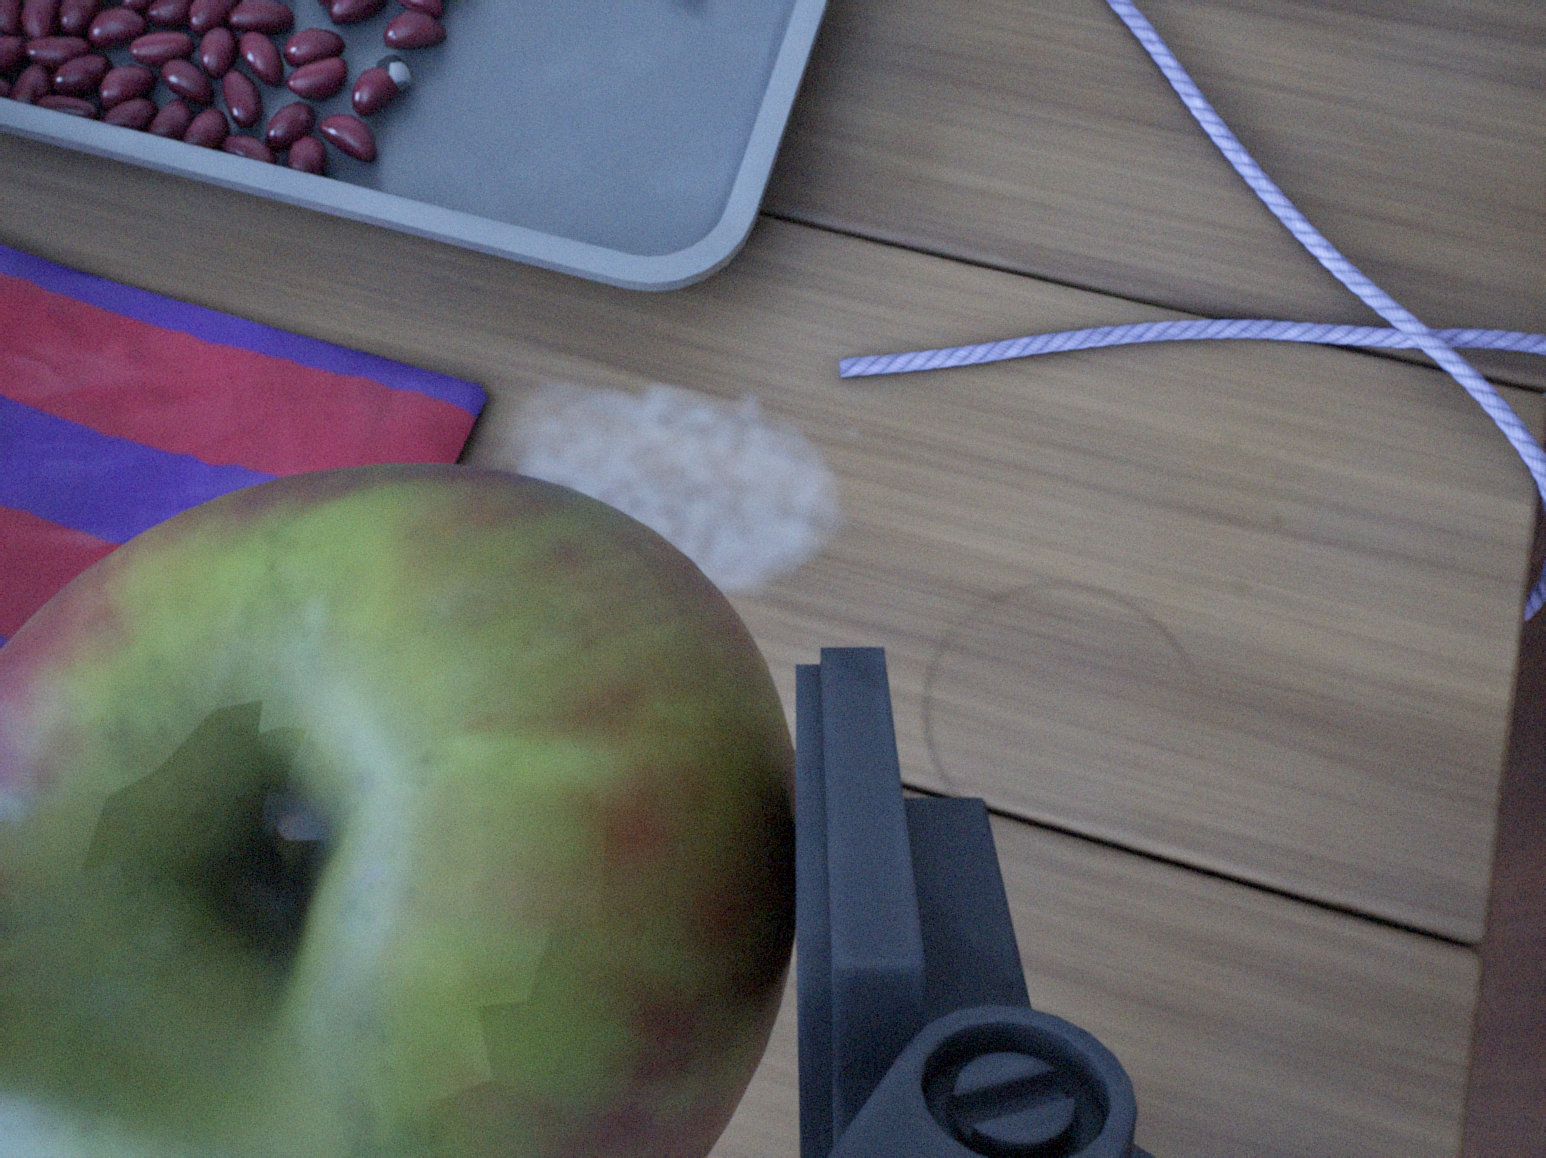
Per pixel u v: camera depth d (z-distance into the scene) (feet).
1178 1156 0.973
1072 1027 0.245
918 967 0.248
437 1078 0.306
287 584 0.341
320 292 1.218
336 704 0.331
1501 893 1.752
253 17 1.276
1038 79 1.279
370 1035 0.308
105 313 1.195
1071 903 1.031
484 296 1.214
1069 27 1.298
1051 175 1.245
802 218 1.240
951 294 1.207
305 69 1.253
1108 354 1.184
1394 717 1.075
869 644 1.101
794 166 1.253
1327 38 1.288
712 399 1.177
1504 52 1.279
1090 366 1.181
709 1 1.308
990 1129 0.227
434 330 1.203
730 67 1.282
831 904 0.264
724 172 1.239
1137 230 1.224
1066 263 1.215
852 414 1.170
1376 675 1.086
